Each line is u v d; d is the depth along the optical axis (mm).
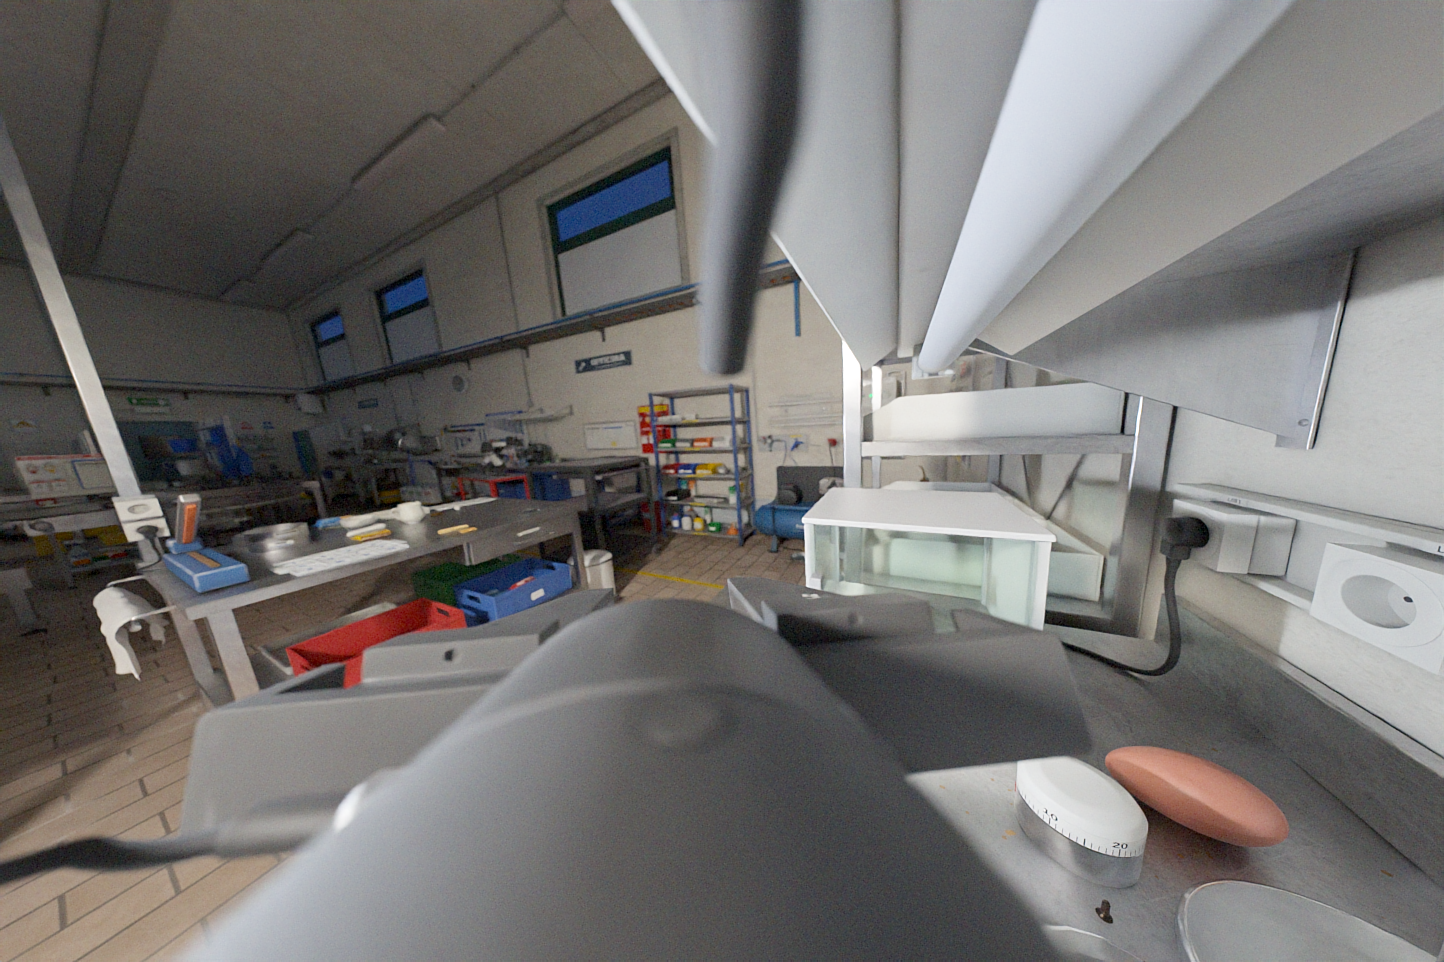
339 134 3307
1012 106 62
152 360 6039
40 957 734
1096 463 653
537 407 4468
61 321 1063
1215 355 335
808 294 2795
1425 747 245
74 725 1374
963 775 309
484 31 2533
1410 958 189
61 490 2960
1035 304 224
